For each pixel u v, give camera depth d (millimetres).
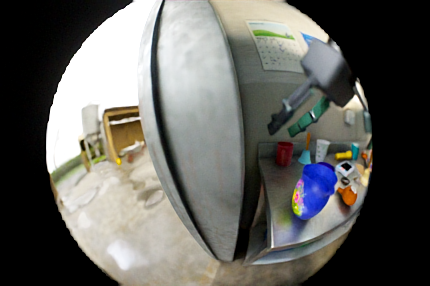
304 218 108
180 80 116
